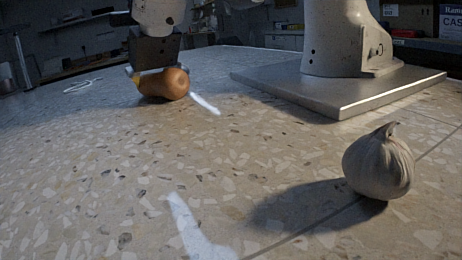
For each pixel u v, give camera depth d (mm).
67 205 188
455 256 99
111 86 692
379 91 311
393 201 151
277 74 461
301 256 126
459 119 240
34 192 209
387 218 138
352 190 170
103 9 2510
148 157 256
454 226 117
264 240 141
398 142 144
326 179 187
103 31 2758
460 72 1083
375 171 138
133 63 419
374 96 295
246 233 148
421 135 223
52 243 146
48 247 142
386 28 1342
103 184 215
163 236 152
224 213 168
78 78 1077
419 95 328
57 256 135
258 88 438
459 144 195
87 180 224
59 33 2528
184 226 159
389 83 340
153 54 420
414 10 1243
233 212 168
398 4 1330
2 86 1305
